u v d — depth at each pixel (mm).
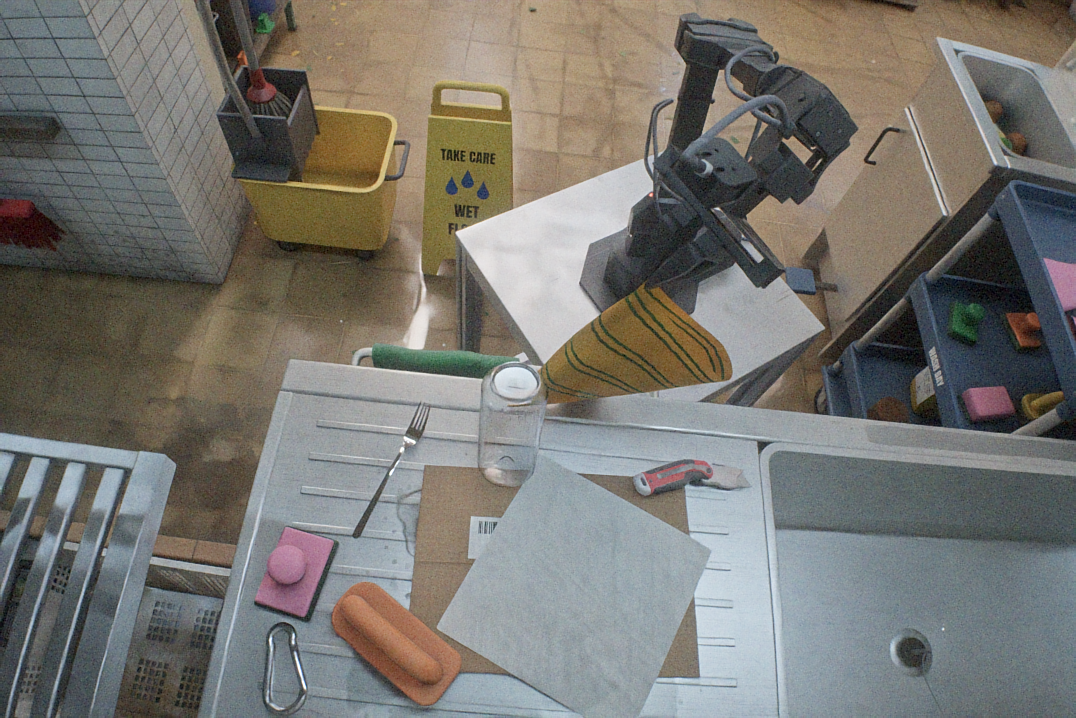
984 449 876
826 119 489
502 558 742
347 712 658
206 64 1611
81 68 1195
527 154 2249
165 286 1861
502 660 690
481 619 708
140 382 1708
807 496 997
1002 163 1180
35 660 1168
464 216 1793
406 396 835
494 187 1720
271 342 1805
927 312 1323
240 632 685
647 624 722
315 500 764
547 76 2465
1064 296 1004
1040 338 1363
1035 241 1031
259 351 1788
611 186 1200
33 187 1525
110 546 571
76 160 1435
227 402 1706
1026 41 3087
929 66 2810
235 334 1806
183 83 1494
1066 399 932
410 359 898
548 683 684
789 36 2779
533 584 732
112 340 1760
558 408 847
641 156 2298
